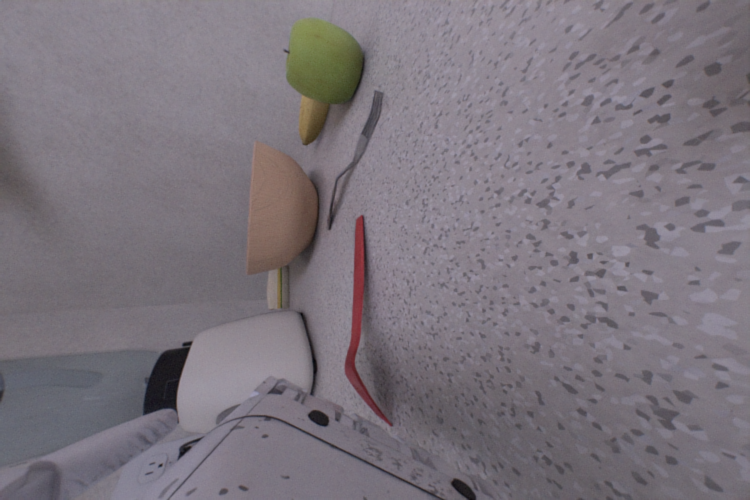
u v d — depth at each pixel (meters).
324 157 0.345
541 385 0.077
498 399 0.089
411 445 0.093
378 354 0.171
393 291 0.159
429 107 0.137
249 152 0.455
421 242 0.136
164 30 0.324
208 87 0.376
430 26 0.141
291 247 0.322
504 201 0.092
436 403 0.118
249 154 0.458
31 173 0.373
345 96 0.244
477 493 0.057
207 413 0.268
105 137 0.374
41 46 0.299
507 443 0.085
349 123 0.257
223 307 0.667
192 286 0.615
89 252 0.478
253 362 0.287
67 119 0.348
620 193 0.063
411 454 0.068
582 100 0.072
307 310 0.382
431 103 0.135
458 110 0.117
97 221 0.447
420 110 0.144
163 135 0.396
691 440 0.051
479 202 0.102
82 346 0.481
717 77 0.051
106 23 0.304
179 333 0.560
